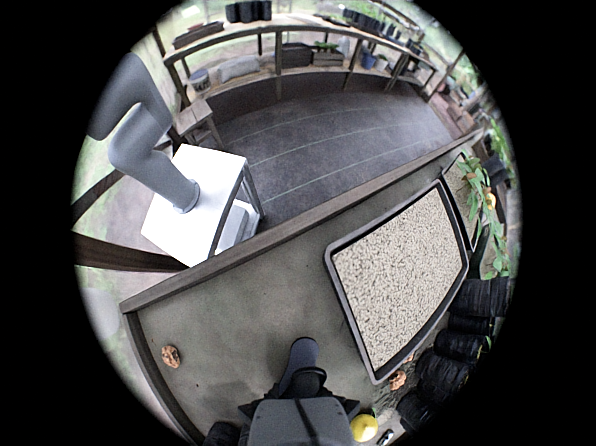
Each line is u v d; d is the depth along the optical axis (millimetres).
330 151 1293
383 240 227
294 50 1026
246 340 211
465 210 284
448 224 256
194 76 871
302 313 232
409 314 197
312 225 245
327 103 1496
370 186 265
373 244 224
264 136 1271
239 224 798
